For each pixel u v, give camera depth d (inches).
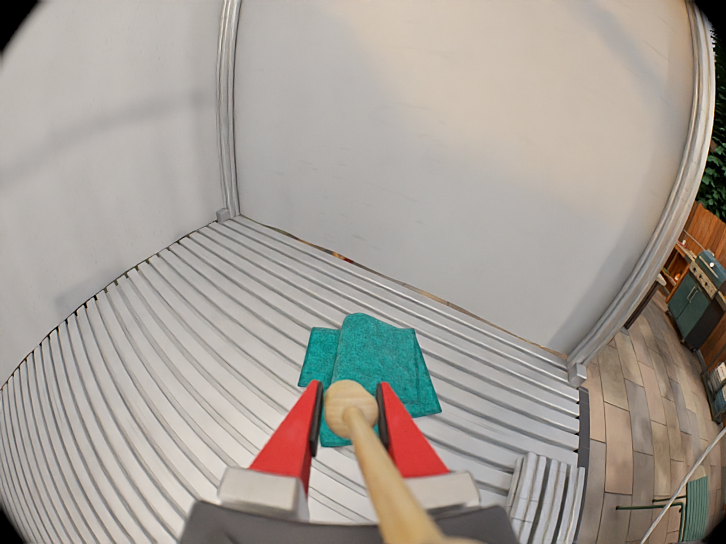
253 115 17.60
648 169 6.94
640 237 8.90
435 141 13.07
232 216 24.24
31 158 4.53
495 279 15.52
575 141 8.96
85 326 11.00
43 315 8.46
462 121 11.76
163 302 15.09
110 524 3.44
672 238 6.70
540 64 7.81
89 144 8.97
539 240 12.73
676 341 57.55
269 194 21.63
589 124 8.02
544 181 11.03
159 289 15.35
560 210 11.23
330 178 17.91
